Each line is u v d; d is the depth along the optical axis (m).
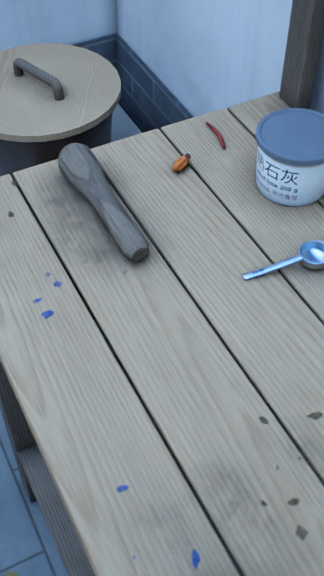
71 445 0.744
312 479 0.719
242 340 0.834
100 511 0.697
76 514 0.695
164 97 1.670
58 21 1.720
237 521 0.690
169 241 0.941
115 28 1.805
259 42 1.241
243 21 1.264
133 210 0.981
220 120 1.117
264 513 0.695
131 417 0.766
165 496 0.707
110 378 0.799
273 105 1.143
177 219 0.969
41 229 0.958
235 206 0.986
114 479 0.719
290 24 1.063
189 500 0.704
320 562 0.664
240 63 1.322
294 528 0.686
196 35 1.439
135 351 0.823
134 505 0.701
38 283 0.892
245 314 0.860
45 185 1.015
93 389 0.789
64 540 1.290
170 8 1.502
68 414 0.768
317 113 0.984
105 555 0.668
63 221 0.966
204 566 0.662
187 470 0.725
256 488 0.713
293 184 0.954
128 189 1.009
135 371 0.805
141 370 0.806
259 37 1.235
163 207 0.985
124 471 0.725
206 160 1.052
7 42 1.696
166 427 0.758
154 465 0.729
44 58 1.485
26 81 1.429
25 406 0.775
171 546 0.674
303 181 0.949
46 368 0.808
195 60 1.479
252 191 1.007
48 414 0.768
